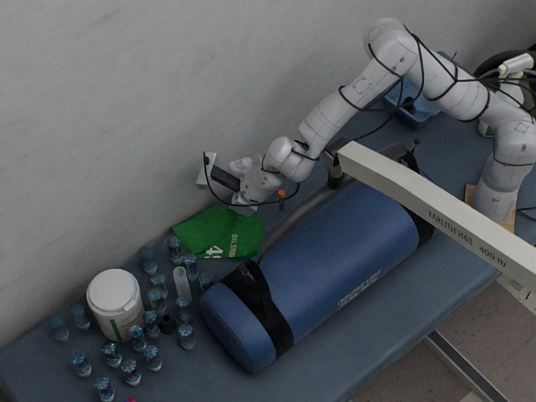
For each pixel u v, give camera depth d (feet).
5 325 6.611
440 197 4.716
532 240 6.968
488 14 8.647
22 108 5.120
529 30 9.669
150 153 6.323
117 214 6.588
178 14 5.478
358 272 6.314
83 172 5.939
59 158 5.664
